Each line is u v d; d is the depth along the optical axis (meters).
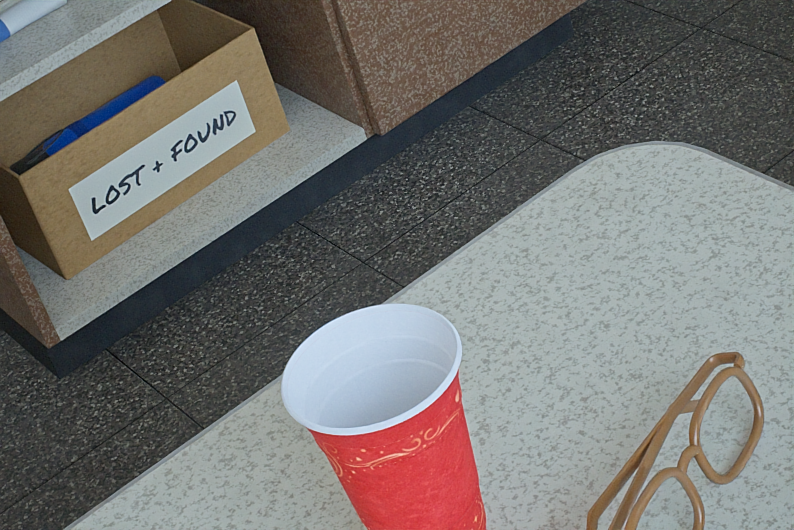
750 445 0.835
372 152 2.472
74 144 2.206
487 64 2.435
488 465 0.876
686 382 0.887
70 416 2.223
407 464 0.775
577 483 0.851
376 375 0.828
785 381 0.870
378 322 0.817
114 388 2.245
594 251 0.987
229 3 2.498
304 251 2.373
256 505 0.895
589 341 0.929
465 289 0.989
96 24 2.102
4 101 2.421
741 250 0.956
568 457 0.867
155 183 2.298
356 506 0.808
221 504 0.902
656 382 0.892
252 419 0.948
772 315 0.910
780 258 0.943
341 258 2.340
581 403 0.894
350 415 0.829
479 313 0.970
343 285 2.293
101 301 2.211
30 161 2.414
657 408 0.878
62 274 2.259
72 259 2.256
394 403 0.836
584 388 0.902
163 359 2.266
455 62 2.400
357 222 2.395
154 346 2.293
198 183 2.341
